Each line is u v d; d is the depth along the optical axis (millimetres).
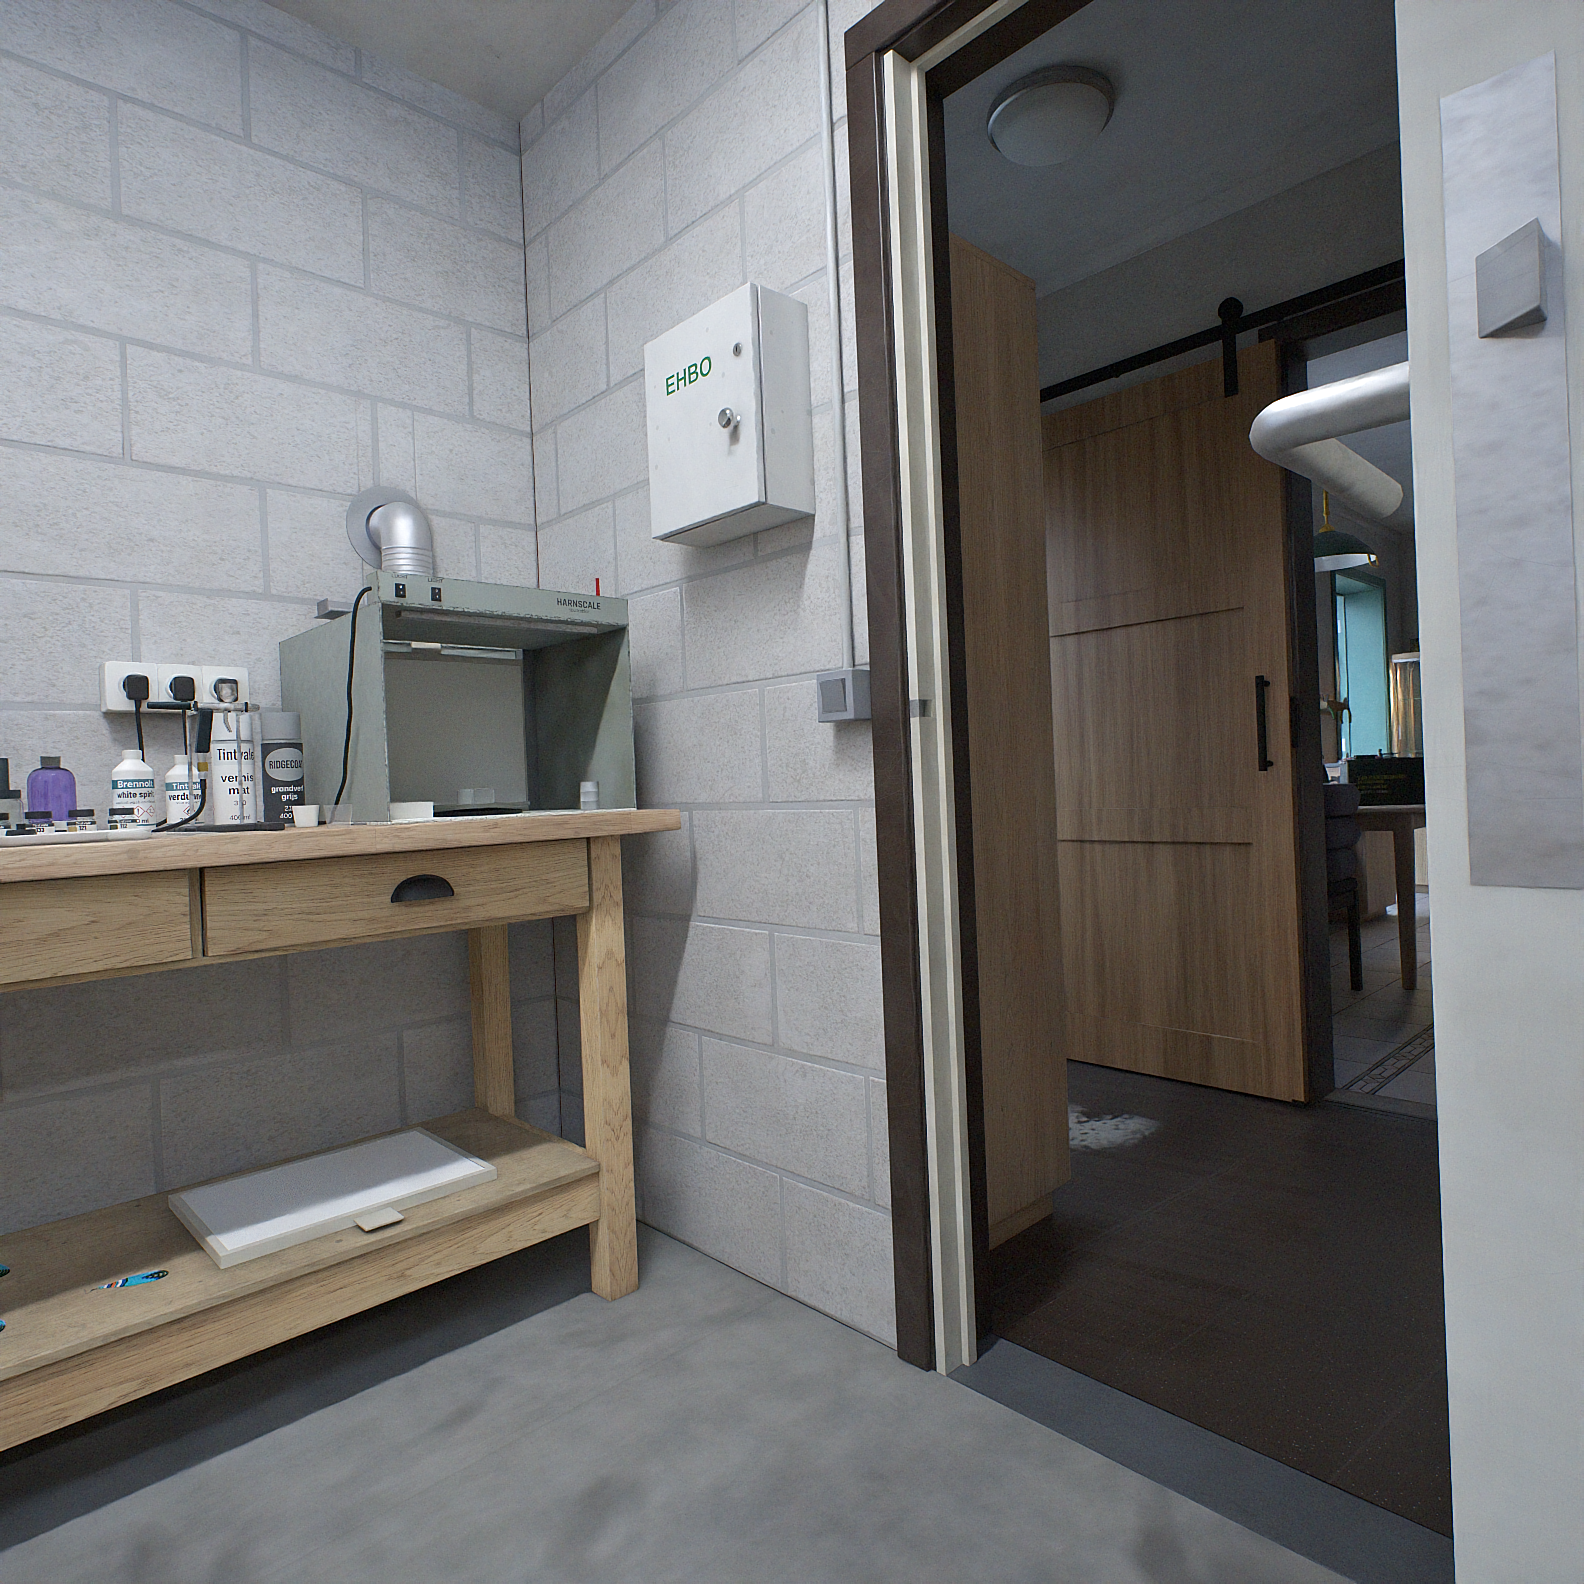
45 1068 1706
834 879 1701
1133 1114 2702
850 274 1629
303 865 1474
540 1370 1618
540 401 2348
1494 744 236
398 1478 1375
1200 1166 2333
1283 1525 1225
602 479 2172
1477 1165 242
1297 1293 1758
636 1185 2164
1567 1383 231
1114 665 3068
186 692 1790
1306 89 2376
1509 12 230
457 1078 2212
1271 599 2716
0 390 1687
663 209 1984
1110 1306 1741
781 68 1730
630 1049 2165
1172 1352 1596
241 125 1957
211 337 1912
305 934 1473
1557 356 226
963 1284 1583
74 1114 1733
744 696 1855
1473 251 236
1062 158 2486
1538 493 229
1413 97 244
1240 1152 2407
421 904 1595
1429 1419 1410
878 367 1572
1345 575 6374
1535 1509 236
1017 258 3101
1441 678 244
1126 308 3055
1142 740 3010
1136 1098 2832
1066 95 2287
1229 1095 2825
